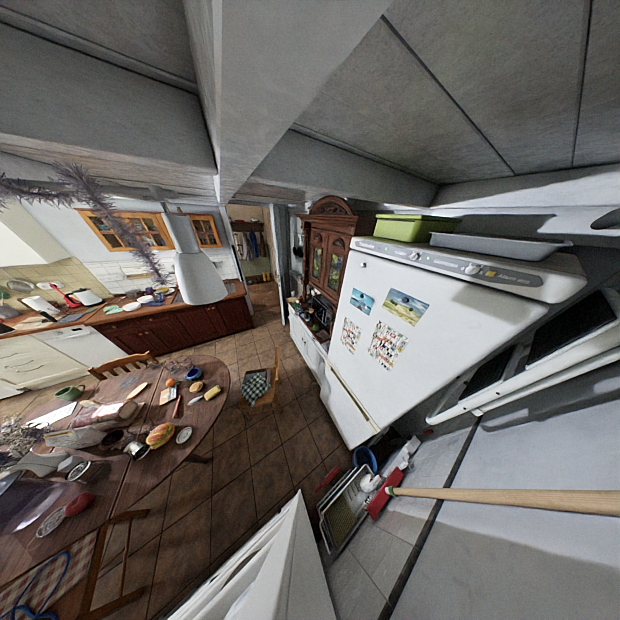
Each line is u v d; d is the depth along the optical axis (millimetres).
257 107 115
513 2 124
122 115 217
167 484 1175
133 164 659
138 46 176
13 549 587
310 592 77
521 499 285
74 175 200
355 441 1157
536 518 290
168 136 247
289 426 1545
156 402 1067
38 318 1529
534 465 369
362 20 61
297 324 2136
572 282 235
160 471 785
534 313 275
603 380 406
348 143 373
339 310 869
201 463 1284
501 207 572
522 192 512
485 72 182
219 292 316
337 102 243
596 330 273
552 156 374
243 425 1532
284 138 323
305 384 1944
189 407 1050
